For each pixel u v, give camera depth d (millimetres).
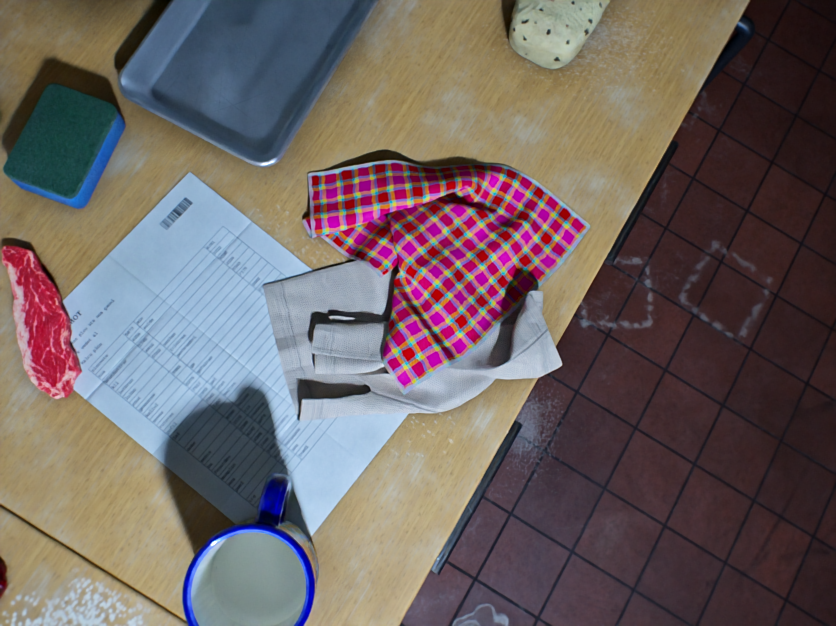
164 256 638
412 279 637
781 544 1556
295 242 655
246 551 587
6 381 603
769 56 1818
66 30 675
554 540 1506
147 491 596
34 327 603
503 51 720
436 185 654
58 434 598
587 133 710
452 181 657
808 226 1727
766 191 1735
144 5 689
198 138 666
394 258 642
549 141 704
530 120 706
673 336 1631
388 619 595
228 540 583
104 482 594
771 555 1548
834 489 1595
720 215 1709
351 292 647
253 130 672
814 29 1850
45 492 588
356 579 599
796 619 1525
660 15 748
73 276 627
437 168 681
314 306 641
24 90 658
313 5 707
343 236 658
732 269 1682
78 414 603
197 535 593
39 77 662
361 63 700
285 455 613
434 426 633
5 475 587
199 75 678
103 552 583
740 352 1640
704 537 1541
